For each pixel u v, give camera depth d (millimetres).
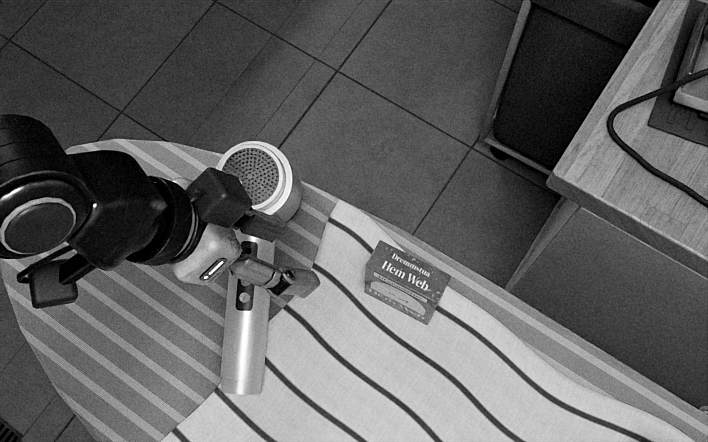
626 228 725
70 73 1855
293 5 1893
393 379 663
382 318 683
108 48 1875
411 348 672
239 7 1899
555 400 650
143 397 669
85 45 1882
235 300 640
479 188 1696
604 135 730
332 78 1815
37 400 1577
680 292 774
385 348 673
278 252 710
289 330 683
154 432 658
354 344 676
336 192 1710
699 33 705
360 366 668
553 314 1100
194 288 702
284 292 438
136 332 690
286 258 708
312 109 1787
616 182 713
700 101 704
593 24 1097
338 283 696
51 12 1922
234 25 1881
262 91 1811
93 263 329
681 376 993
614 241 766
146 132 1787
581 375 657
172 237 347
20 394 1584
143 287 705
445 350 670
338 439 647
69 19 1912
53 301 384
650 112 737
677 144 723
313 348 676
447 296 686
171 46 1868
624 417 642
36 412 1569
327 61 1831
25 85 1850
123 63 1858
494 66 1804
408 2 1880
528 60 1292
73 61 1867
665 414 642
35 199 273
